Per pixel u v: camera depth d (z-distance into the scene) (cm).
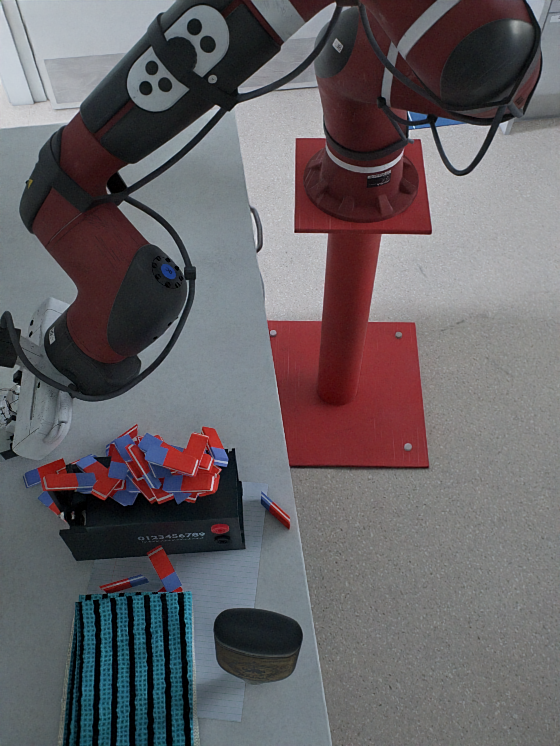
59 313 89.7
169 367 110.8
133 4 231.6
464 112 70.5
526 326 207.8
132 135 69.2
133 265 73.4
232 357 111.7
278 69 257.3
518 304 212.0
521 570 170.0
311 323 207.1
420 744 150.6
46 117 258.0
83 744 80.9
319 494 180.5
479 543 173.5
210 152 136.6
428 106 101.1
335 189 130.0
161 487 83.4
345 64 101.3
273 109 259.6
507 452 186.4
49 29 234.8
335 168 127.0
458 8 59.6
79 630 87.4
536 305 211.8
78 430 105.0
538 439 188.4
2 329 81.4
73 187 70.7
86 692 83.8
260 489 99.9
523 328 207.4
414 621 163.9
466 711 153.9
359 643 161.4
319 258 221.9
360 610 165.3
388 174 126.5
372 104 112.5
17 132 139.9
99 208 73.5
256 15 64.1
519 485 181.5
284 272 219.0
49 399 83.1
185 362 111.3
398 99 101.7
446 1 59.6
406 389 195.2
